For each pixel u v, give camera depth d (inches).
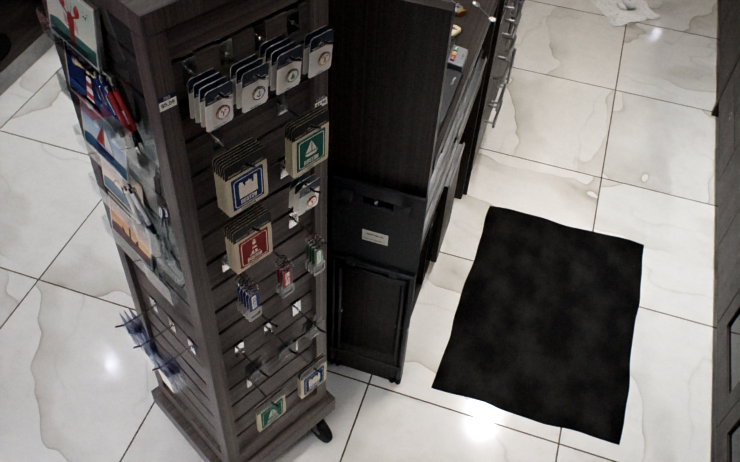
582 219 116.64
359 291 85.52
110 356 97.55
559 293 106.66
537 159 125.45
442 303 105.00
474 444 91.10
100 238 110.80
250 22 46.02
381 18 59.60
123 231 61.85
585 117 133.19
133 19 40.20
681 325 103.87
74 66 50.75
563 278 108.50
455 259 110.40
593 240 113.59
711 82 141.31
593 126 131.62
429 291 106.32
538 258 110.86
